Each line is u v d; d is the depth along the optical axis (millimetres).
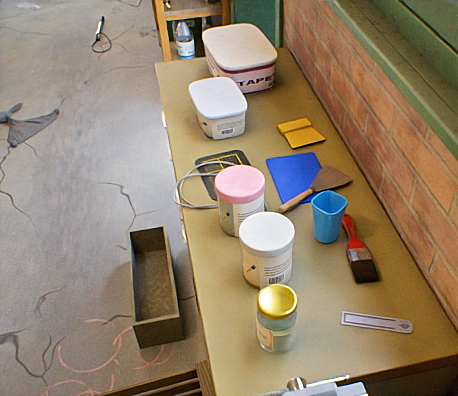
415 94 872
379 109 1119
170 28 3390
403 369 899
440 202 929
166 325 1843
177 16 2756
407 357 903
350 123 1308
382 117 1111
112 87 3271
